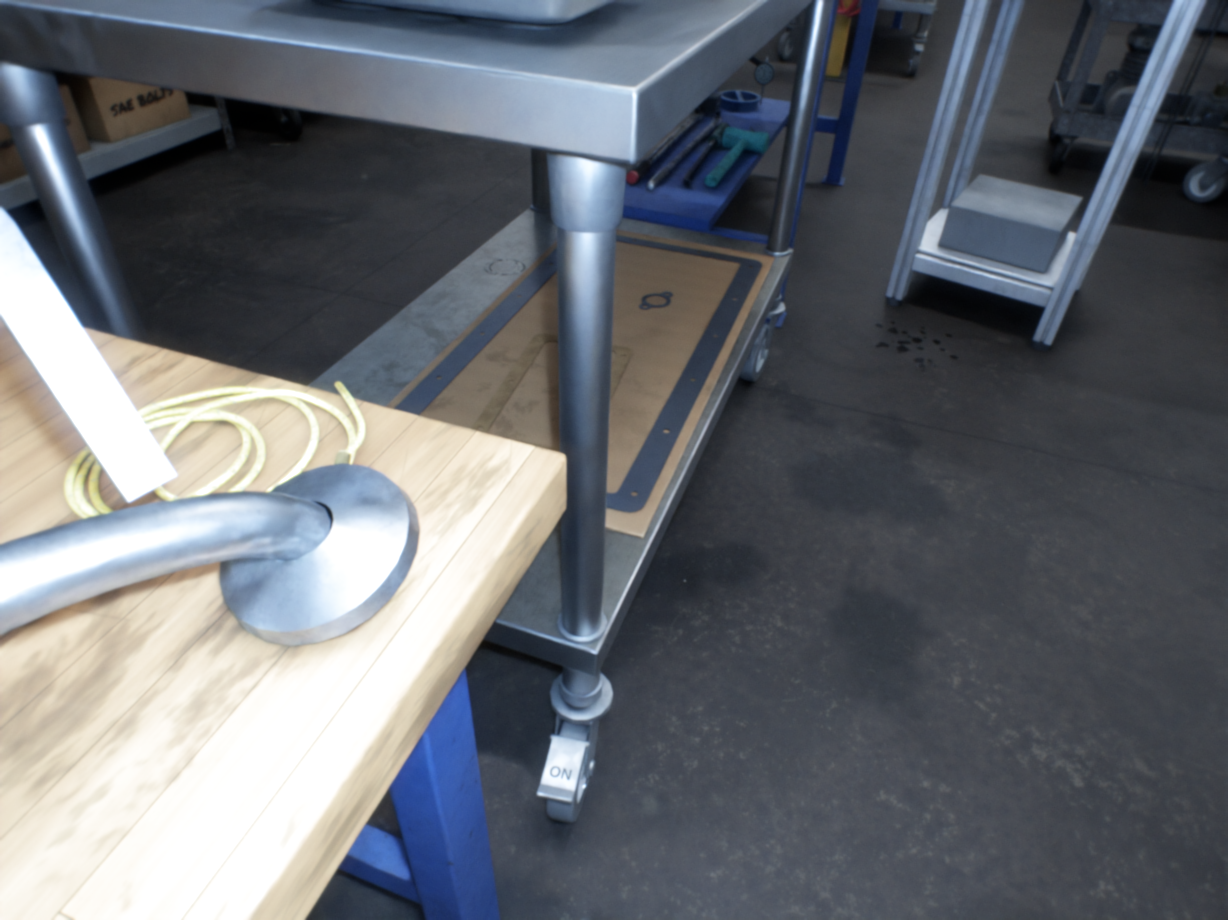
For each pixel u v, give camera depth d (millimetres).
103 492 434
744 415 1591
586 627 793
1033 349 1841
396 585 363
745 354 1281
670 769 994
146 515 300
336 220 2250
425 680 363
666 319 1320
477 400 1118
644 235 1580
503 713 1046
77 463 446
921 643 1163
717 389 1170
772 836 933
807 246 2240
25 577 268
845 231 2333
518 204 2394
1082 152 3008
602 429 645
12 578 265
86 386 297
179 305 1843
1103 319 1970
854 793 979
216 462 457
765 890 886
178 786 307
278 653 357
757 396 1646
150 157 2579
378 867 720
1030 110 3438
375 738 330
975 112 1970
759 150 2150
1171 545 1346
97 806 300
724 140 2166
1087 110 2964
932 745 1034
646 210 1828
